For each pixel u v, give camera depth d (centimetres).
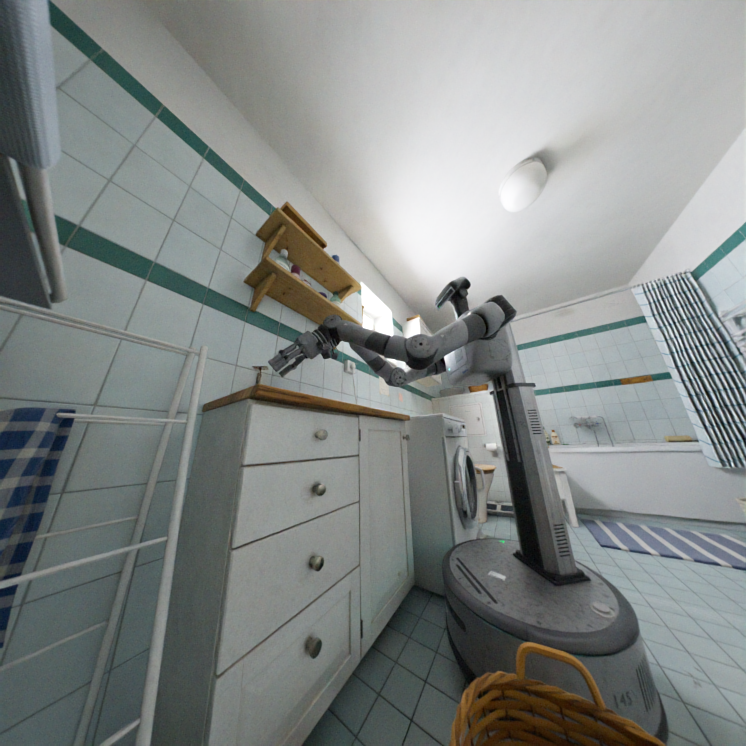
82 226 49.6
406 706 49.3
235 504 39.5
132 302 55.6
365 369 152.3
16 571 22.8
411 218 157.8
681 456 141.3
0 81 6.6
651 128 106.0
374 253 189.0
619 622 43.7
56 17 50.5
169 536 31.3
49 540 38.4
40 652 30.5
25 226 11.6
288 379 95.9
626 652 39.5
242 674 33.5
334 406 62.9
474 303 263.7
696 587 80.8
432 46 82.9
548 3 73.0
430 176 130.6
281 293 92.7
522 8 74.1
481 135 111.1
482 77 91.0
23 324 40.4
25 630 34.5
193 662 35.6
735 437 126.2
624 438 202.3
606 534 129.3
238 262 84.9
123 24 63.9
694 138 109.1
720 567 91.3
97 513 44.1
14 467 23.0
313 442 57.2
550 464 68.5
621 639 40.5
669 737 40.7
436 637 67.9
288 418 52.1
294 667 40.7
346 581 56.6
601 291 240.4
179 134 72.9
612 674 37.9
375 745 42.5
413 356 58.6
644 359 206.3
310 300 98.4
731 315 126.2
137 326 55.6
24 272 14.7
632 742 27.5
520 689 34.6
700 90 92.3
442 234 171.3
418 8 74.3
